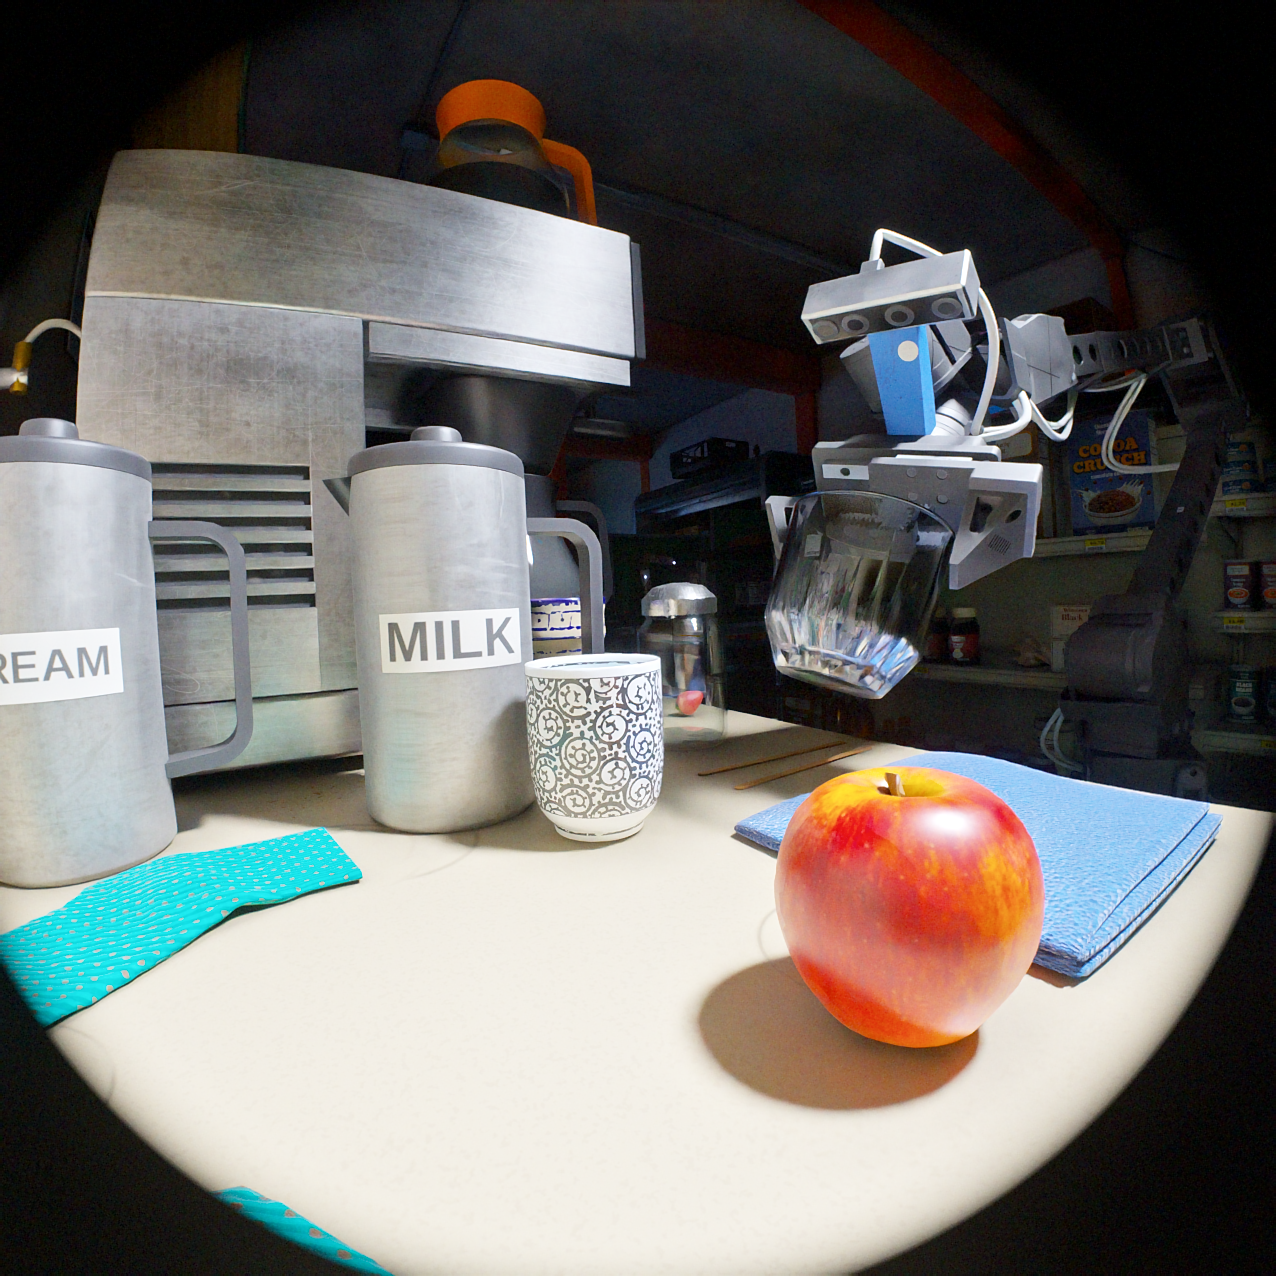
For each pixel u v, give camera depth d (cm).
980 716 181.2
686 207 308.1
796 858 14.8
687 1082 13.6
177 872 23.7
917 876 12.6
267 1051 14.6
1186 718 45.3
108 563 25.5
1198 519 50.5
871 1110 12.1
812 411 537.3
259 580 40.2
